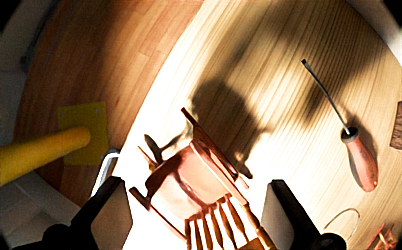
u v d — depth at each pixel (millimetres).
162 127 144
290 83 140
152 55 988
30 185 942
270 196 83
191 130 145
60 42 952
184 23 962
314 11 129
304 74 139
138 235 159
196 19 132
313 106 143
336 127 146
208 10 130
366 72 137
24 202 791
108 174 1090
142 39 972
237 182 151
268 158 149
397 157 153
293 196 72
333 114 144
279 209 70
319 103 142
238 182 151
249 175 151
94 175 1091
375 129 147
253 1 129
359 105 143
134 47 978
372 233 170
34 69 972
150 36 970
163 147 146
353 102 142
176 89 140
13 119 995
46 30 929
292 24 132
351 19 129
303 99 142
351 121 145
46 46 950
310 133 146
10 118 957
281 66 138
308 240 52
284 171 151
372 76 138
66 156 1057
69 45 959
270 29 133
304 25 132
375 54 134
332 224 162
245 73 139
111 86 1010
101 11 932
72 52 968
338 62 137
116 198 79
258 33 134
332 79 139
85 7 920
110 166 1082
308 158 149
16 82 889
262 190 153
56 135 743
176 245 161
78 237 55
